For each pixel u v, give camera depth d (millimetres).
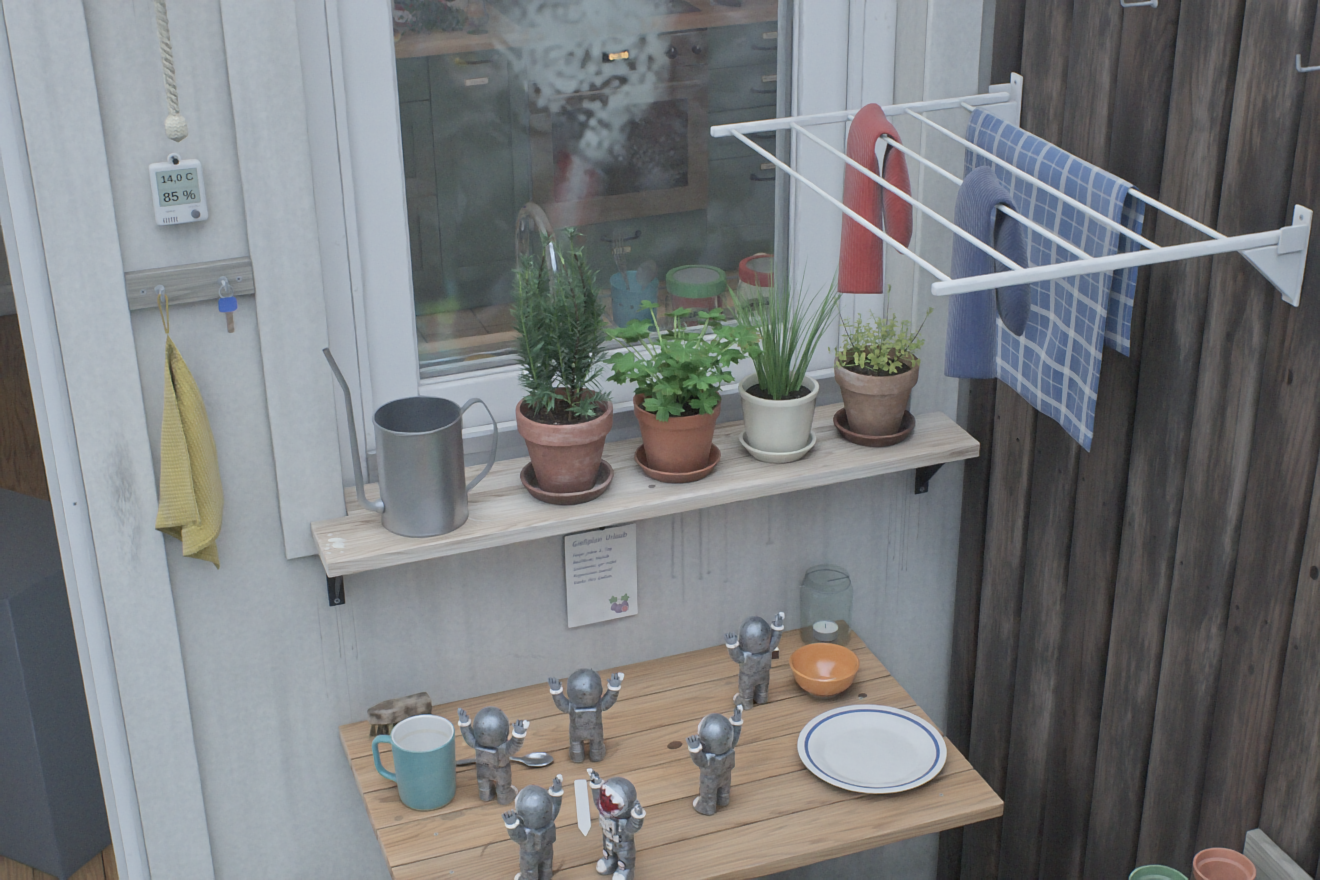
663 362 2465
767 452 2521
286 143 2185
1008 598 2656
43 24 2035
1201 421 2132
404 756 2345
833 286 2493
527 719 2569
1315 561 1976
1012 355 2325
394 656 2547
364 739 2530
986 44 2474
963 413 2717
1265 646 2088
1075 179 2122
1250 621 2103
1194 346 2132
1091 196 2098
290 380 2311
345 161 2317
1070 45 2273
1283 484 2007
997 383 2584
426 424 2410
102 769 2727
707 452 2493
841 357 2553
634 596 2629
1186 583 2214
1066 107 2298
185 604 2403
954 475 2759
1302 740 2048
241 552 2400
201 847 2552
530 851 2209
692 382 2382
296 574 2441
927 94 2461
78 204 2130
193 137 2156
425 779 2358
